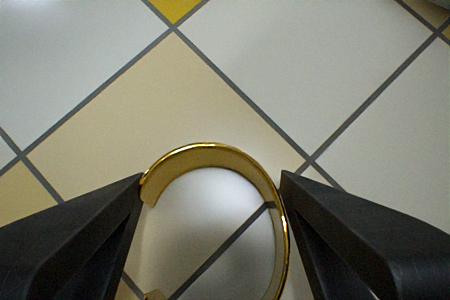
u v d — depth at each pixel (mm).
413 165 158
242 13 175
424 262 72
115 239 120
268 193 140
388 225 89
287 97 165
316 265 114
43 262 73
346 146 160
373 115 163
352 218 94
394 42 172
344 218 94
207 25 173
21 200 154
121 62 168
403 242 80
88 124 161
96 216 98
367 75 168
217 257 149
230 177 156
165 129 161
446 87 166
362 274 83
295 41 171
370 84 167
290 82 167
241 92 165
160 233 151
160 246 150
